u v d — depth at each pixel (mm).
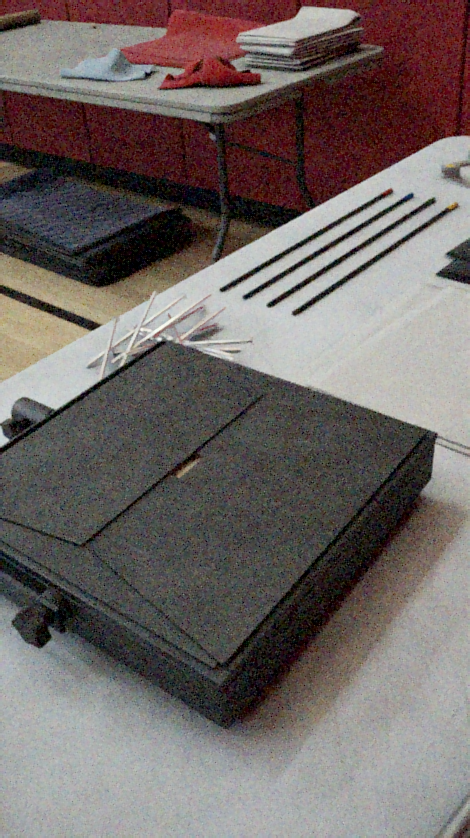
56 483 635
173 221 2976
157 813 483
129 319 1011
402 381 846
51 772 509
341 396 833
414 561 641
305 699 543
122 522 596
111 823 479
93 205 3126
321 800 483
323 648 577
